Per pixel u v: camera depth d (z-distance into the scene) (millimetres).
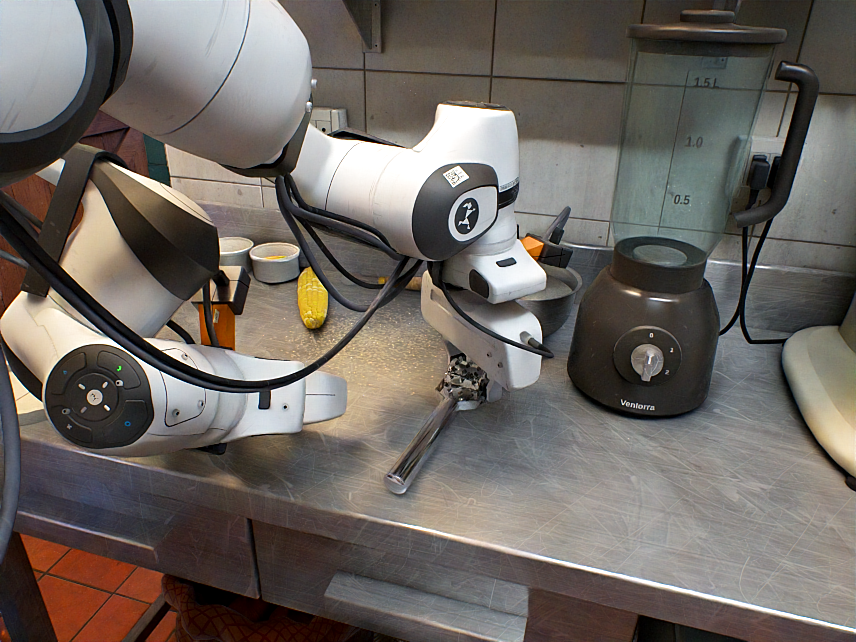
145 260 455
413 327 935
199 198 1172
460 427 713
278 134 379
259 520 627
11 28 193
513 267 620
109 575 1591
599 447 686
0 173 212
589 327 738
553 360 856
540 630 613
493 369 666
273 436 690
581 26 876
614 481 637
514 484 629
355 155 574
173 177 1171
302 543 657
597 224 986
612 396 732
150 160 1166
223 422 515
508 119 583
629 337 694
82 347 410
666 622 868
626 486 630
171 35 304
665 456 675
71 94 219
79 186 459
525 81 927
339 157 578
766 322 949
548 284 914
